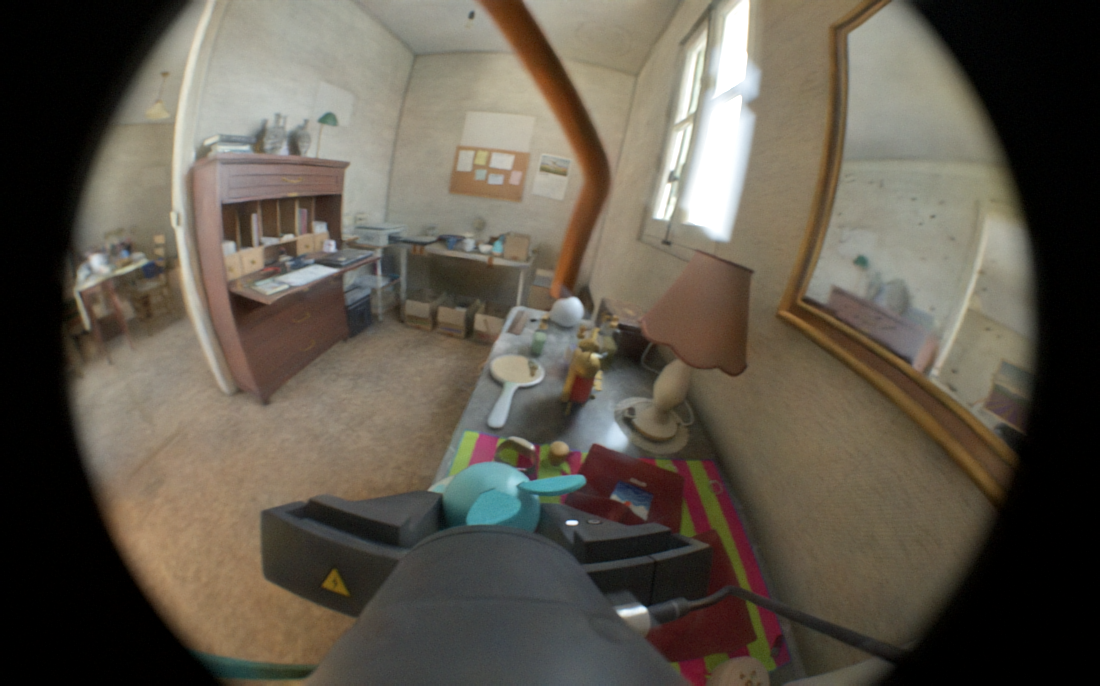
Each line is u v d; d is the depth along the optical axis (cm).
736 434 41.5
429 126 206.0
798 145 30.3
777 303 37.9
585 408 50.5
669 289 40.1
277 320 106.6
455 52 170.4
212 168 44.9
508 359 59.0
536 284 211.7
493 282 273.5
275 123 68.5
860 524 12.5
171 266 174.7
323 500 5.7
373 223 227.9
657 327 38.0
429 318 222.9
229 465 61.3
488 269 267.9
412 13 102.2
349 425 116.9
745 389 42.5
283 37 48.4
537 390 52.7
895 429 12.9
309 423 106.5
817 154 26.3
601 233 248.1
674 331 35.4
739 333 32.6
